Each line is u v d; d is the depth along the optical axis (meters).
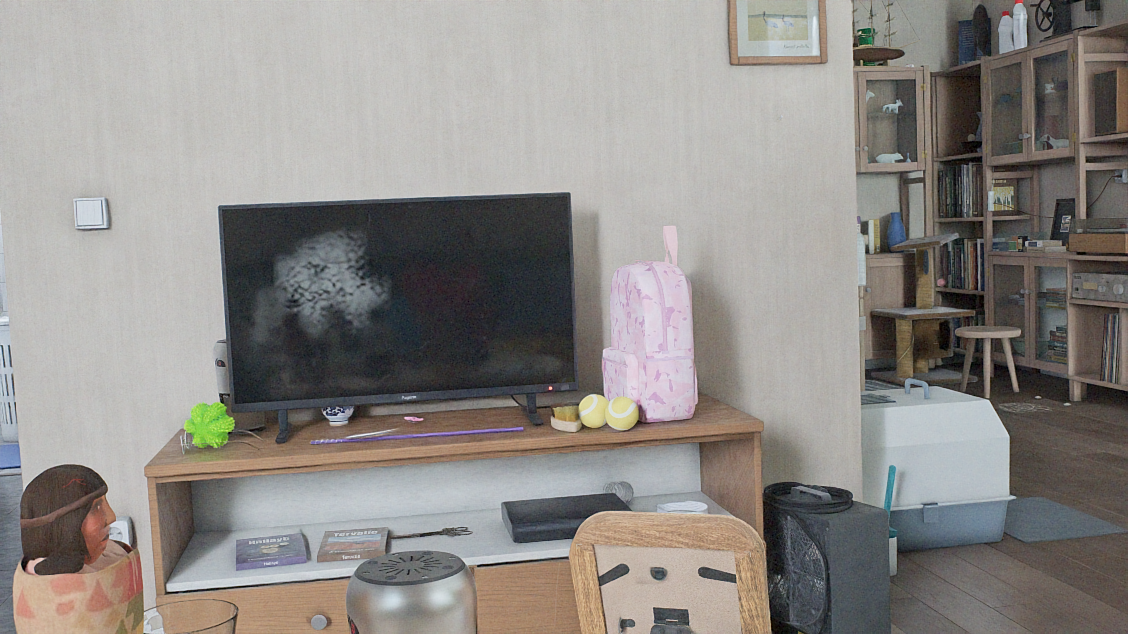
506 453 2.224
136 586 0.893
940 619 2.574
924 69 6.428
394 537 2.378
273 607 2.147
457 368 2.386
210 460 2.113
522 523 2.313
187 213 2.467
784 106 2.689
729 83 2.661
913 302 6.527
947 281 6.759
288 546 2.317
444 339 2.377
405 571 0.939
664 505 2.521
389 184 2.540
